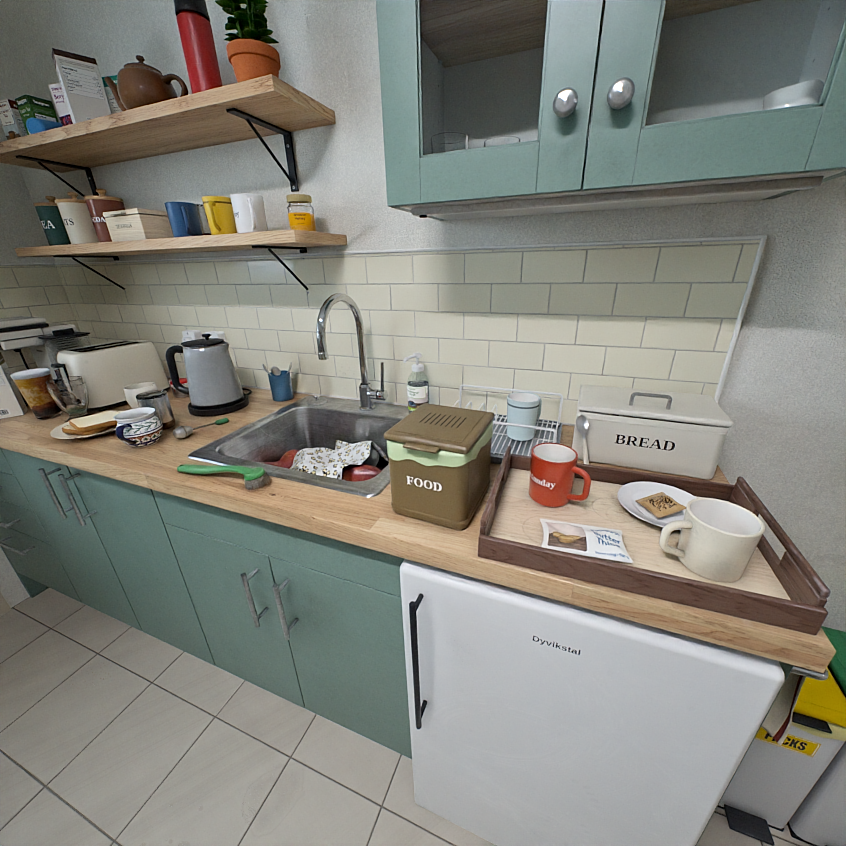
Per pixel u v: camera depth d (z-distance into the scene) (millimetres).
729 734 535
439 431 632
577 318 944
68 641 1473
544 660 614
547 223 899
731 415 908
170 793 1039
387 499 740
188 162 1197
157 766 1096
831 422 842
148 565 1116
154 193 1291
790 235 754
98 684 1317
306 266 1170
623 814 685
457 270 1008
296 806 1008
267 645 1029
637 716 586
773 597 461
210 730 1178
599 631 552
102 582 1299
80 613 1593
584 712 625
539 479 679
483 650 659
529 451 866
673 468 792
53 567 1424
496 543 567
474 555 594
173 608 1164
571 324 954
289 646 988
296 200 975
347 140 995
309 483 798
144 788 1050
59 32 1192
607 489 741
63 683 1324
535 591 568
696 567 533
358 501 736
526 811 797
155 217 1138
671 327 878
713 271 812
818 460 877
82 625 1539
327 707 1036
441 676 731
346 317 1186
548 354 1002
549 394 1000
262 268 1233
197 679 1326
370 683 909
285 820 983
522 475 797
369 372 1231
